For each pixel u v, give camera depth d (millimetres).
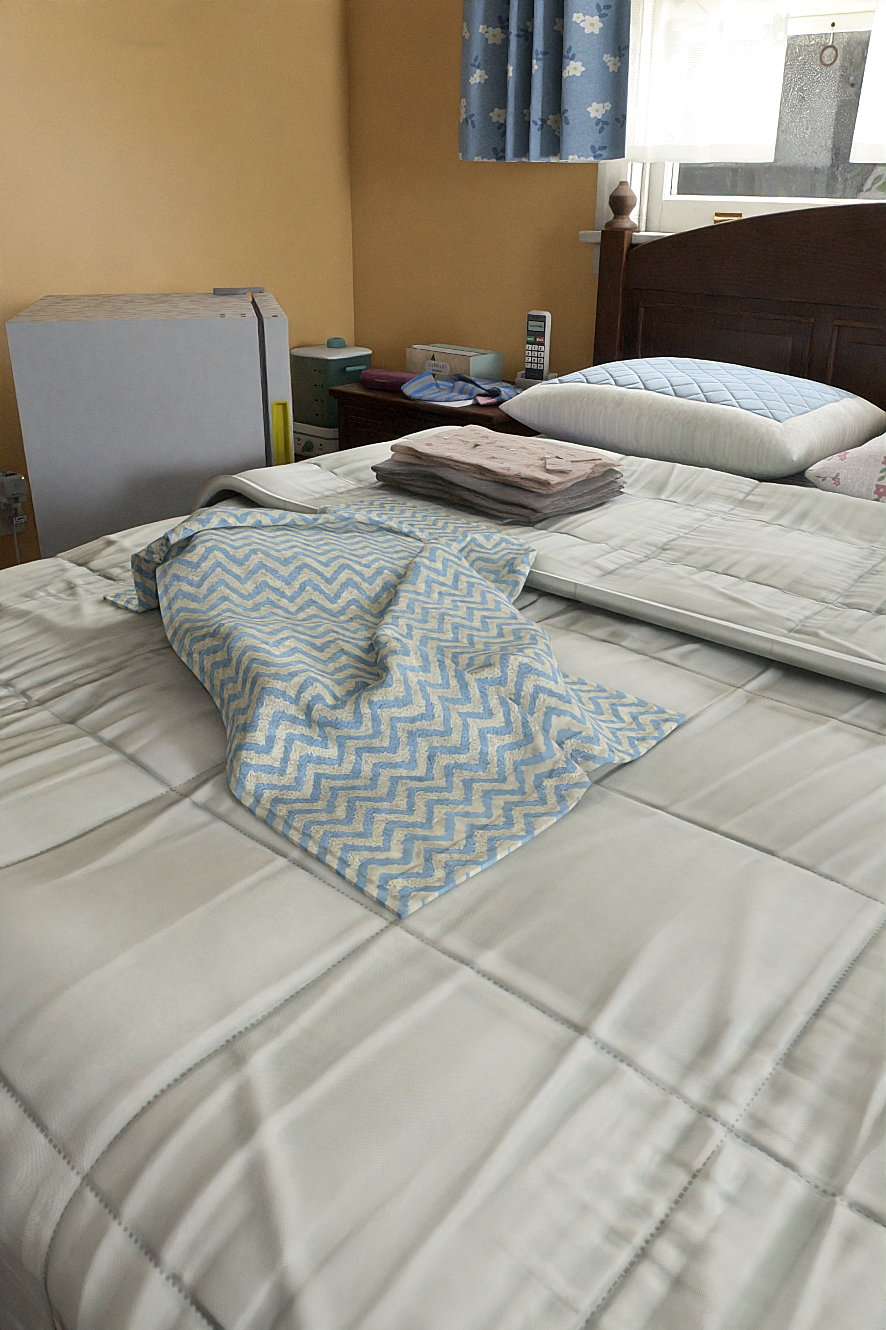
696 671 1039
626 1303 463
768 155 1978
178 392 1733
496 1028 594
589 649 1071
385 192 2690
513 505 1403
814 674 1033
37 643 1075
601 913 681
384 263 2768
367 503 1447
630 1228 493
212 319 1697
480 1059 572
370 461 1666
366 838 753
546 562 1236
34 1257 531
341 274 2822
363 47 2588
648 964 637
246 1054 571
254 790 804
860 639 1032
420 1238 479
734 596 1133
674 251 2172
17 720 921
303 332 2778
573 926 670
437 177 2570
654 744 896
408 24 2482
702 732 919
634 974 630
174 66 2275
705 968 636
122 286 2333
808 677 1027
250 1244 481
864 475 1578
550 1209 497
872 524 1381
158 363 1707
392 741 830
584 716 866
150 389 1721
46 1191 531
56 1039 579
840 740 906
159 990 611
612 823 784
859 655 1002
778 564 1237
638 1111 551
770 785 830
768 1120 546
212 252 2489
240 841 759
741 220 2060
